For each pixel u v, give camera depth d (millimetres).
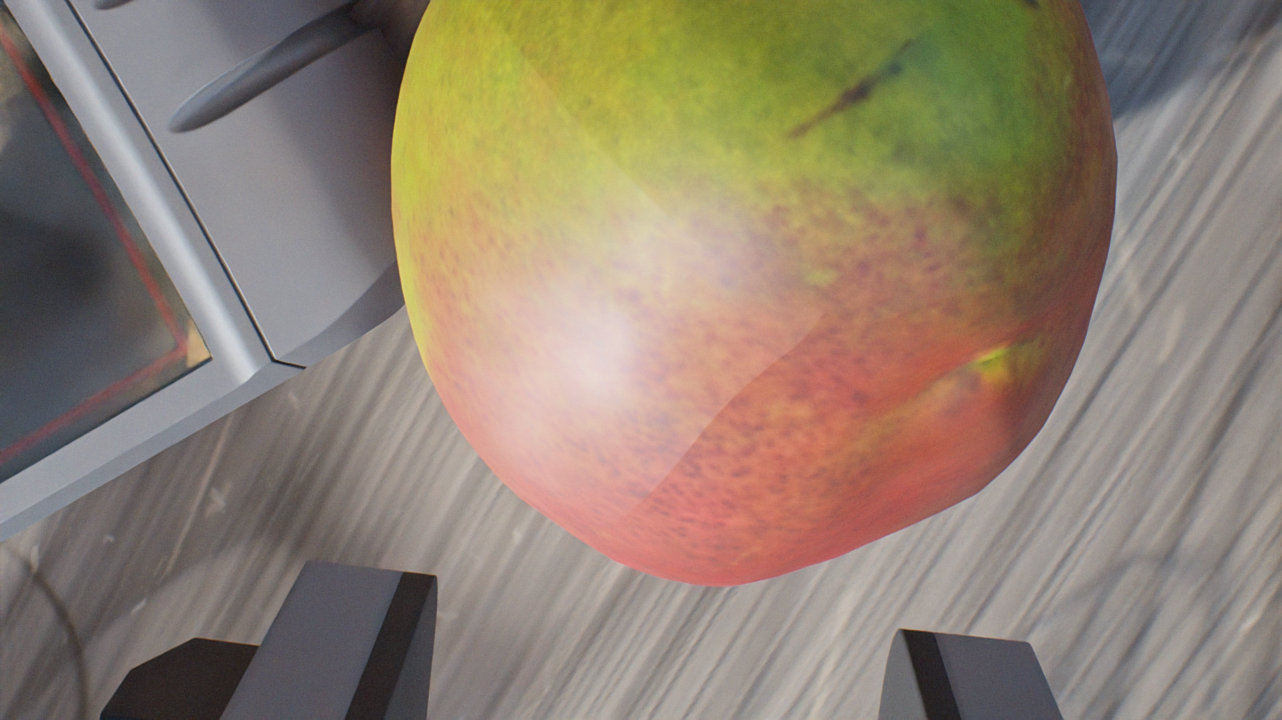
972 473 280
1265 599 358
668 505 271
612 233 246
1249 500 355
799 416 253
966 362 251
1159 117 347
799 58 231
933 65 230
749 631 379
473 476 385
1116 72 347
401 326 383
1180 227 349
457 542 389
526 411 274
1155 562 361
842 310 239
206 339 351
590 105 245
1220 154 346
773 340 245
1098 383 357
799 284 238
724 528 272
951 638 104
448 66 271
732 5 235
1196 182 347
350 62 345
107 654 410
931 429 258
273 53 342
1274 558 356
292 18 341
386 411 387
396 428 387
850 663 376
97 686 412
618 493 273
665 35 238
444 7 280
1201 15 342
